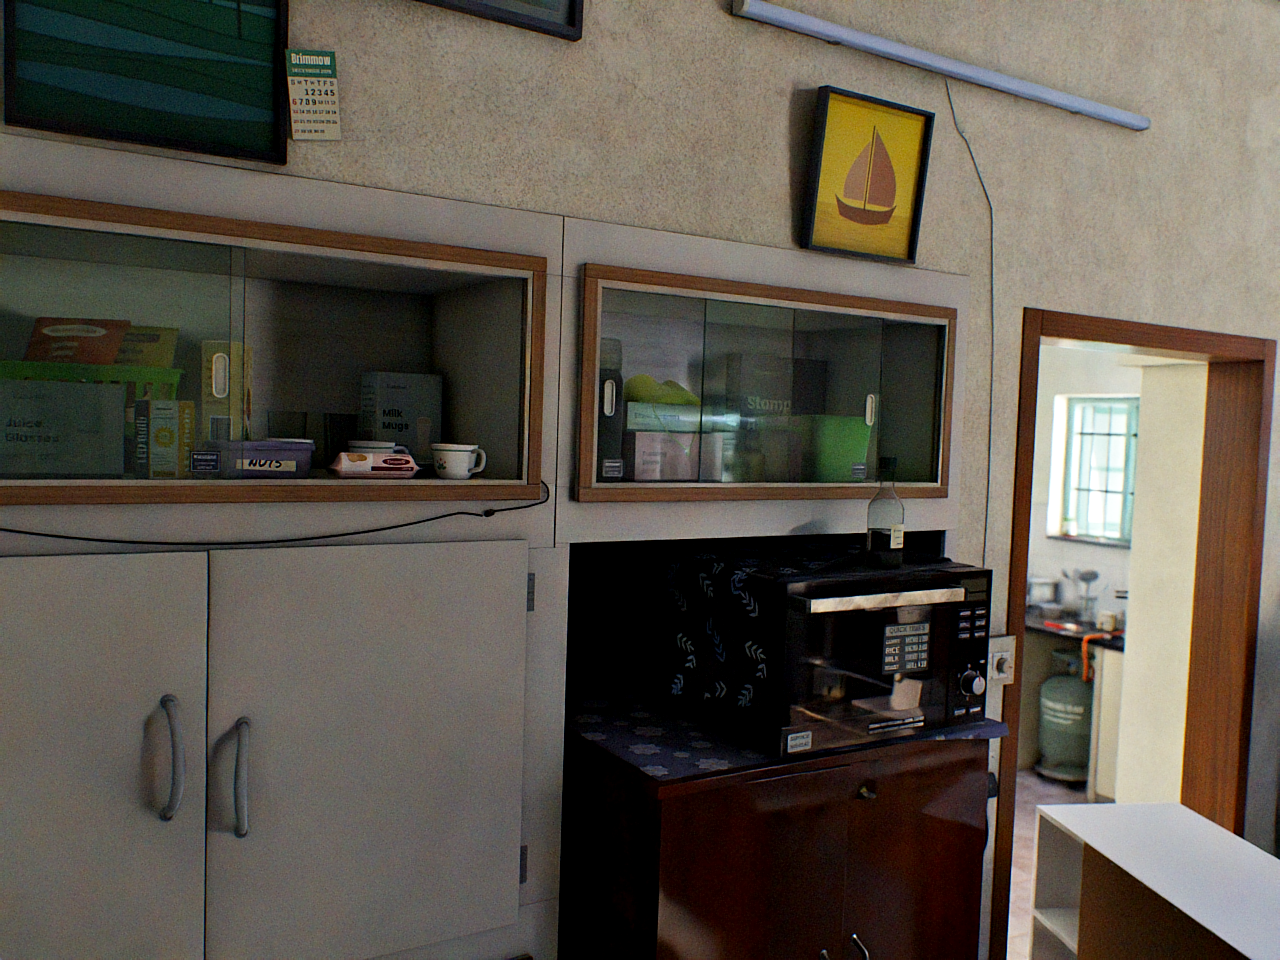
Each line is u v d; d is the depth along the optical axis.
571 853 1.961
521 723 1.724
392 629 1.599
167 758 1.431
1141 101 2.505
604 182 1.766
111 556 1.380
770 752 1.850
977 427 2.283
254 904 1.519
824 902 1.867
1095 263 2.455
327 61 1.486
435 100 1.605
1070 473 6.239
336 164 1.534
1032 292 2.347
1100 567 5.925
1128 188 2.501
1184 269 2.640
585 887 1.914
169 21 1.395
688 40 1.834
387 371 2.032
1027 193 2.317
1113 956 2.329
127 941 1.421
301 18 1.495
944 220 2.189
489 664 1.687
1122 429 6.171
